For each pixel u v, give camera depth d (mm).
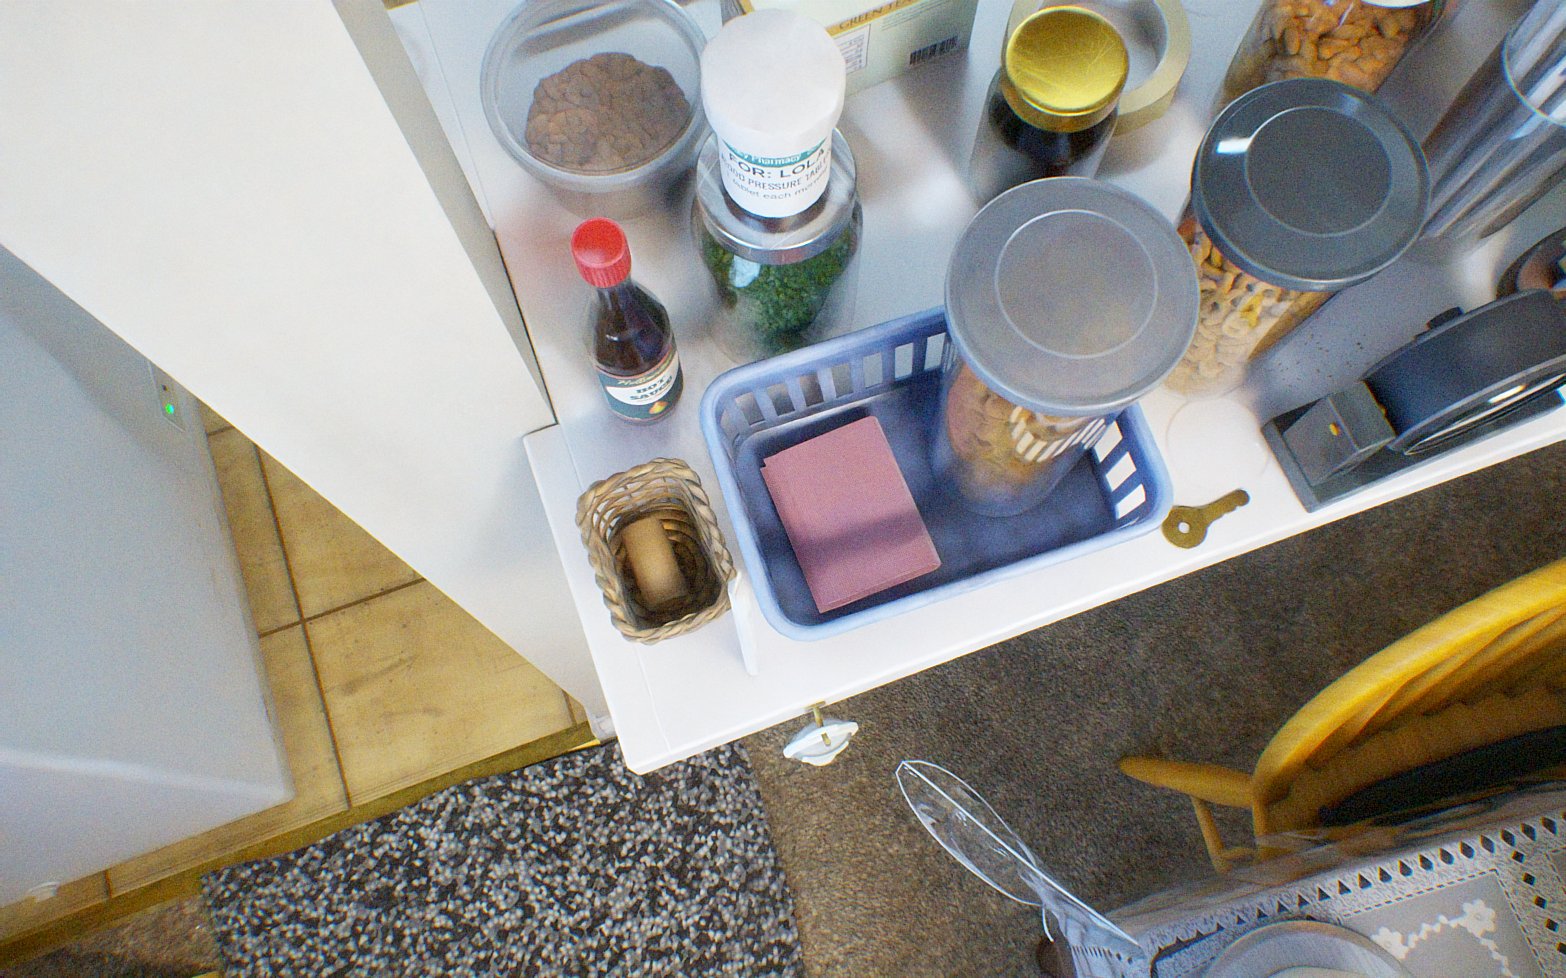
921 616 691
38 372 1427
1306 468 688
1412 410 631
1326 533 1858
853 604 691
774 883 1716
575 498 710
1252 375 729
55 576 1302
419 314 561
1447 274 745
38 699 1194
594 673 1410
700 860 1729
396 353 586
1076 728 1782
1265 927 977
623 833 1737
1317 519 710
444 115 776
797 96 519
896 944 1705
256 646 1792
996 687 1797
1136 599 1831
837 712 1788
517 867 1727
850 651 686
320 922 1710
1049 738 1778
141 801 1434
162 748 1401
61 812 1354
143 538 1539
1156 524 628
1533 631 1038
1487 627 918
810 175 563
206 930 1714
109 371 1618
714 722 676
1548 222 754
